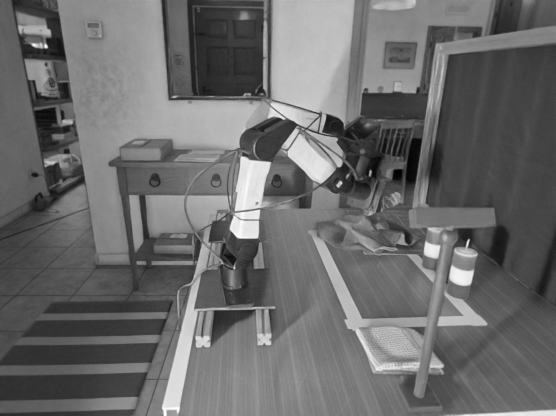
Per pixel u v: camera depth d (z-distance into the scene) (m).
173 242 2.374
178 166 2.076
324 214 1.653
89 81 2.275
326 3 2.173
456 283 1.030
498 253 1.238
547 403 0.710
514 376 0.773
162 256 2.324
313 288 1.080
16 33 3.466
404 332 0.877
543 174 1.043
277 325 0.919
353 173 1.047
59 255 2.798
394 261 1.244
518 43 1.067
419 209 0.580
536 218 1.071
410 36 6.752
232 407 0.691
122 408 1.529
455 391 0.734
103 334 1.961
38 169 3.815
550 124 1.017
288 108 1.209
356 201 1.167
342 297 1.038
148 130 2.381
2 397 1.573
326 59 2.273
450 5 6.598
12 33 3.410
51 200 3.809
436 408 0.686
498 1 2.257
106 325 2.031
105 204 2.535
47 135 3.920
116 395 1.590
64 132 4.427
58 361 1.774
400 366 0.772
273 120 0.936
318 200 2.569
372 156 1.196
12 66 3.411
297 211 1.683
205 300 0.950
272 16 2.187
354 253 1.296
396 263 1.231
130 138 2.395
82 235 3.144
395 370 0.779
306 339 0.872
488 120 1.283
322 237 1.382
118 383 1.652
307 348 0.843
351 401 0.708
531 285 1.093
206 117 2.365
